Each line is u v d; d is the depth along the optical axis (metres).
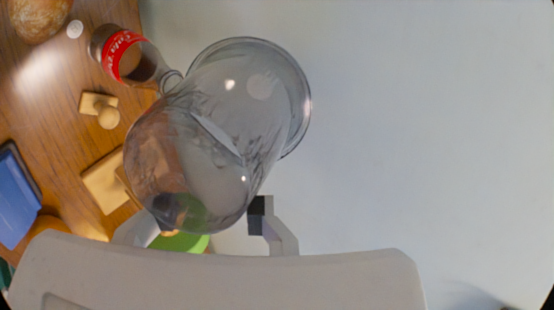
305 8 0.207
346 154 0.263
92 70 0.325
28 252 0.089
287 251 0.122
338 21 0.195
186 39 0.343
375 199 0.266
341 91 0.230
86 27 0.286
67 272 0.090
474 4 0.118
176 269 0.102
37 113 0.272
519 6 0.095
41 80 0.261
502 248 0.176
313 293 0.096
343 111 0.239
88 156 0.374
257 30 0.255
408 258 0.108
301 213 0.374
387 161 0.233
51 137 0.305
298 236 0.416
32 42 0.205
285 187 0.366
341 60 0.213
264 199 0.151
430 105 0.179
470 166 0.175
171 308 0.087
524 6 0.092
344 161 0.270
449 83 0.160
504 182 0.156
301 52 0.235
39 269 0.085
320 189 0.319
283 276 0.103
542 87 0.106
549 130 0.112
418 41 0.161
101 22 0.301
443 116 0.175
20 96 0.239
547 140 0.116
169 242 0.331
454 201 0.200
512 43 0.111
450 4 0.130
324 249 0.386
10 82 0.218
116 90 0.373
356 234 0.317
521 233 0.155
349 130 0.246
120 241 0.119
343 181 0.285
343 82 0.223
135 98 0.408
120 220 0.477
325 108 0.252
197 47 0.336
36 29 0.193
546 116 0.111
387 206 0.259
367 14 0.176
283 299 0.094
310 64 0.236
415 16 0.152
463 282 0.228
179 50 0.369
